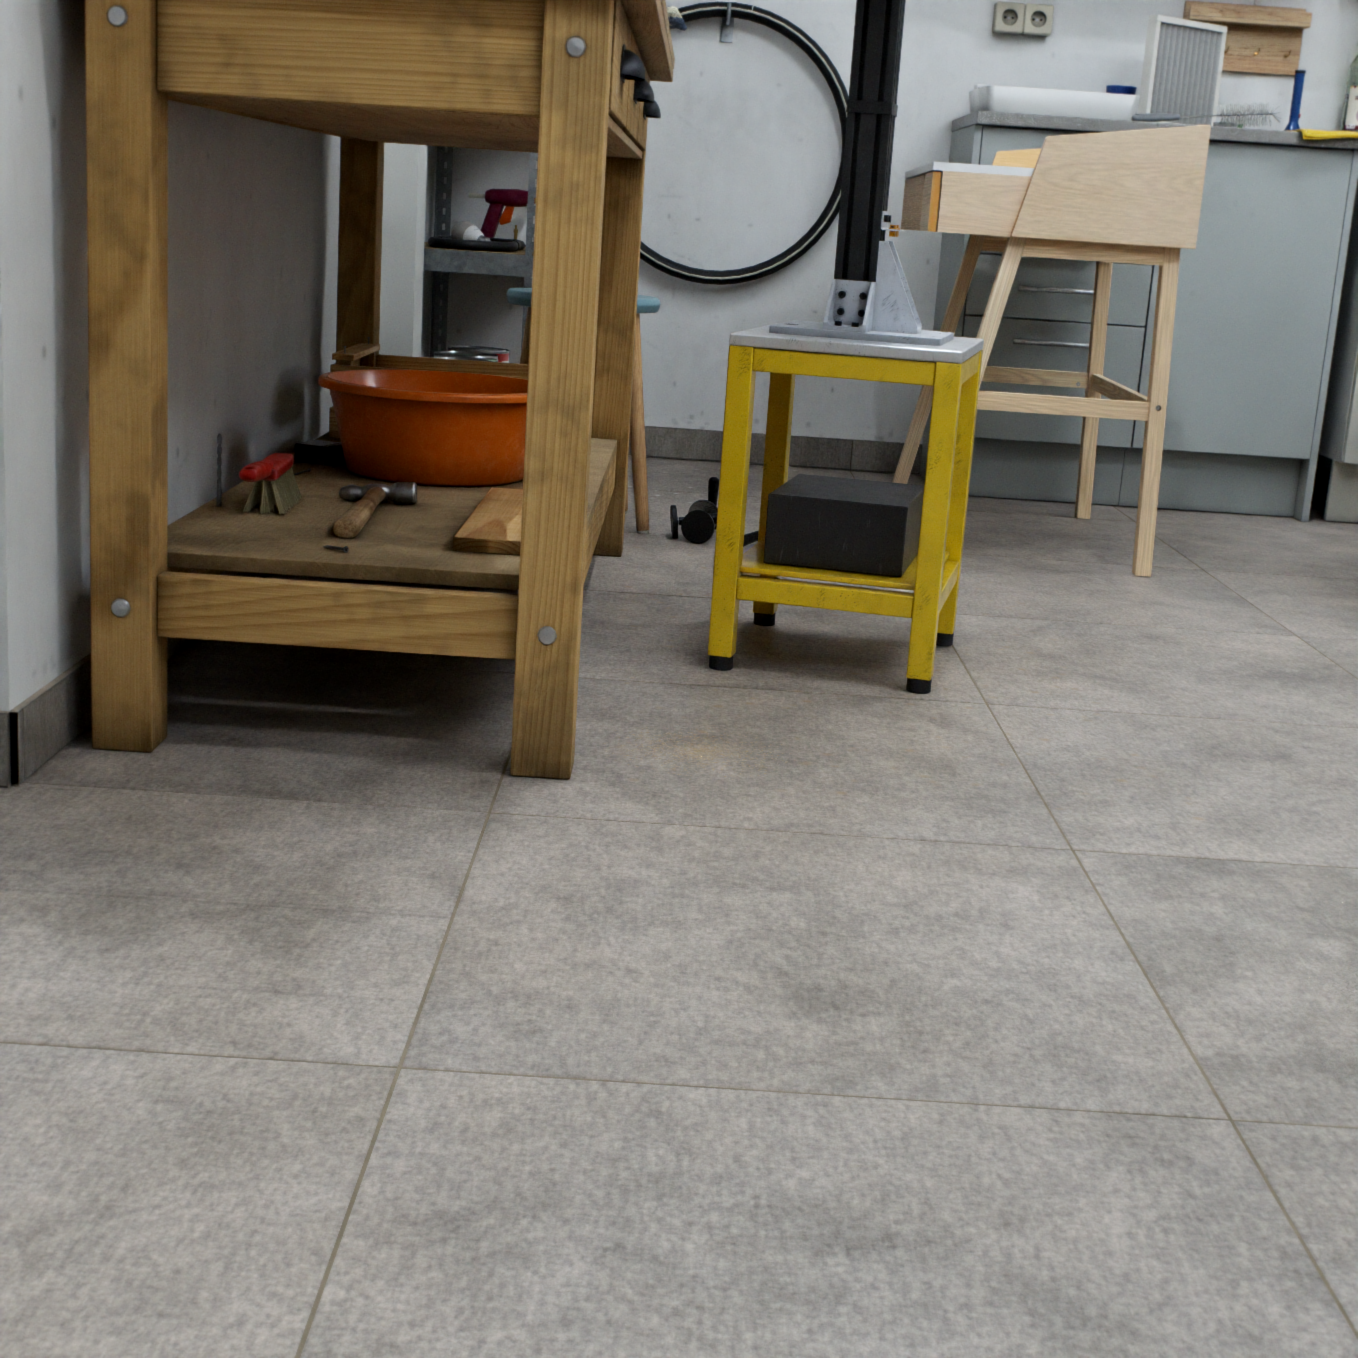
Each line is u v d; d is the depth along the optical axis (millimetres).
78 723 2177
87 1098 1330
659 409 4981
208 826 1909
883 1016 1557
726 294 4910
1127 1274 1192
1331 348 4505
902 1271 1179
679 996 1571
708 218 4865
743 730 2399
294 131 3164
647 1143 1319
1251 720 2622
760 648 2862
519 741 2131
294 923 1672
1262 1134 1393
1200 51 4578
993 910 1819
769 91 4791
